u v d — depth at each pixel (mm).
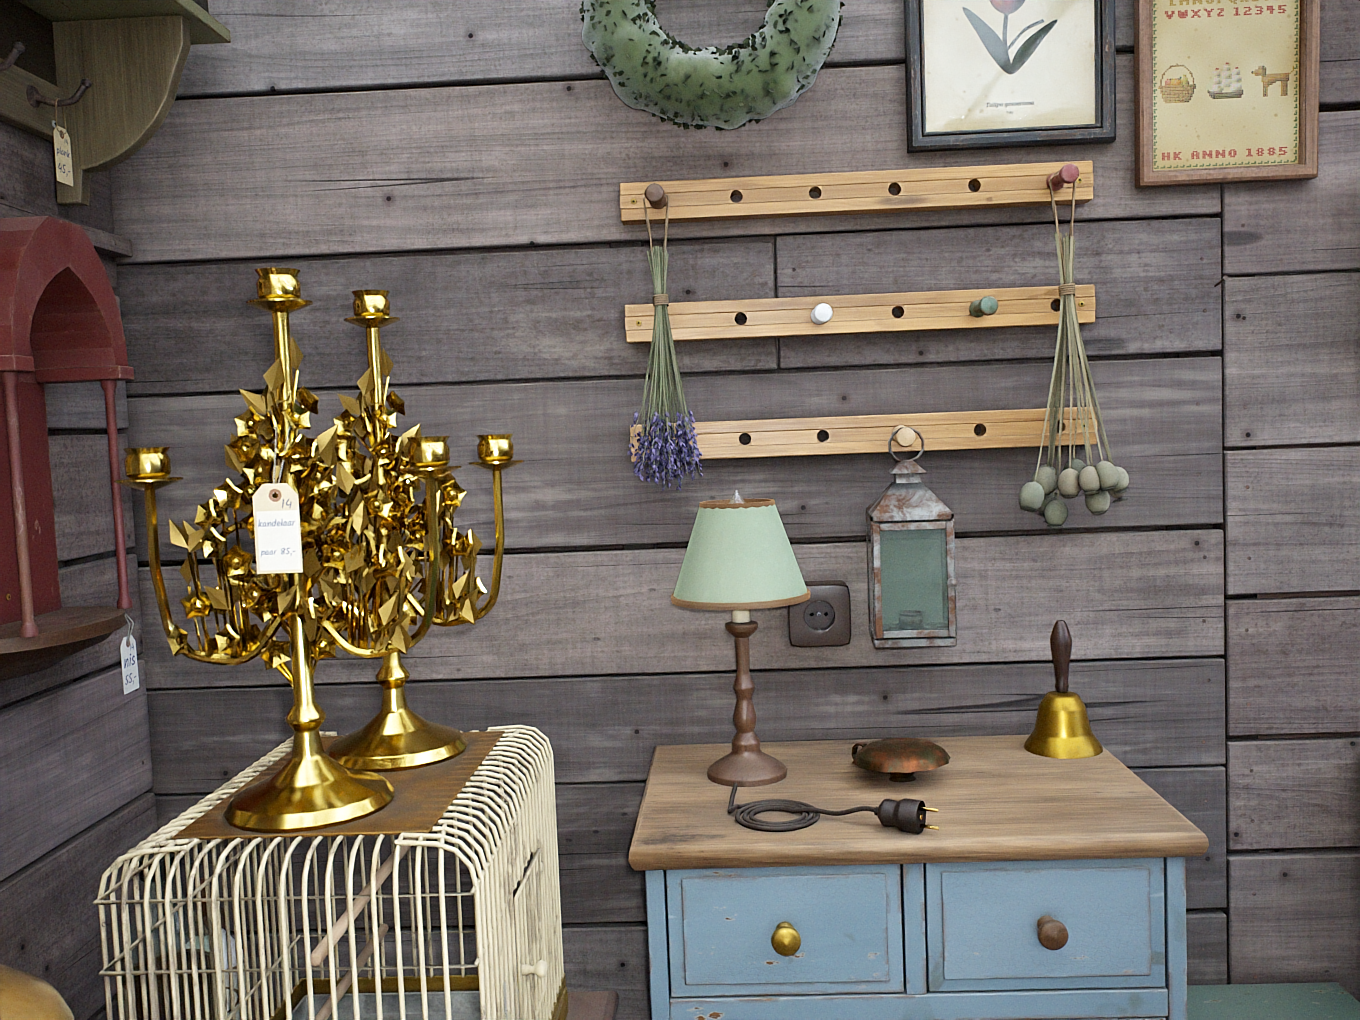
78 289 1335
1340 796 1608
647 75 1437
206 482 1635
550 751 1147
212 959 990
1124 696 1608
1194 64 1535
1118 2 1546
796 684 1623
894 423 1559
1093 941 1238
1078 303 1540
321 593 904
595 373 1605
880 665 1619
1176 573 1594
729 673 1630
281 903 807
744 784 1422
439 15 1579
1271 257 1561
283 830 848
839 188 1541
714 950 1253
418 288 1606
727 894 1248
